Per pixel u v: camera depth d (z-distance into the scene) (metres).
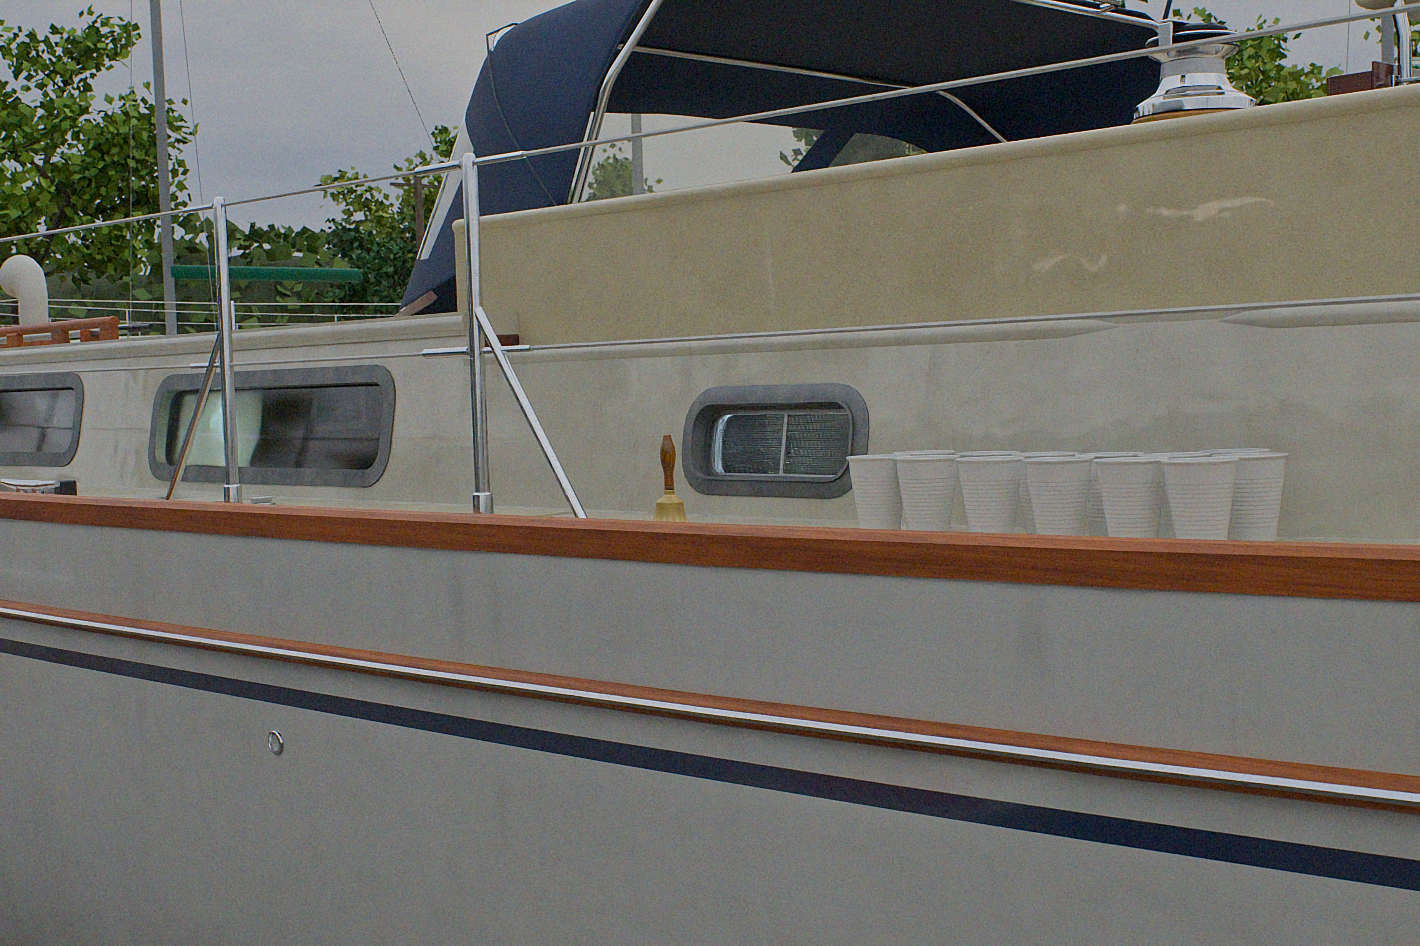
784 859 2.434
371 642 3.032
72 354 5.248
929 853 2.272
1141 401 2.739
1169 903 2.057
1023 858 2.180
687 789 2.544
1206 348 2.679
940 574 2.228
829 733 2.331
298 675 3.191
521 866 2.806
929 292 3.228
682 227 3.663
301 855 3.243
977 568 2.191
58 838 3.948
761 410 3.342
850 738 2.311
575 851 2.715
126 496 4.546
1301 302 2.024
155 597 3.526
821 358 3.208
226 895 3.459
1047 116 6.038
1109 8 5.311
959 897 2.247
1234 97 2.921
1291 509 2.574
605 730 2.647
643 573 2.575
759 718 2.400
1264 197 2.765
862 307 3.339
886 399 3.092
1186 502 2.274
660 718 2.570
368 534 3.010
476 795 2.865
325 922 3.224
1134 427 2.743
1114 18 5.393
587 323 3.885
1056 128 6.043
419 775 2.966
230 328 3.485
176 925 3.636
